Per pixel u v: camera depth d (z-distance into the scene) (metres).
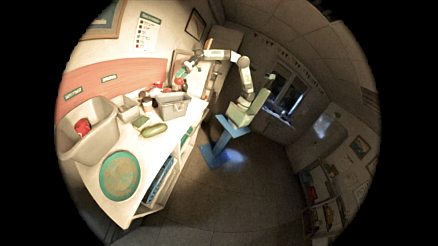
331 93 0.964
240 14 0.681
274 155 2.037
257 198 1.004
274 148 2.314
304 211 0.771
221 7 0.571
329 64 0.448
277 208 0.879
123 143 0.237
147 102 0.365
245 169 1.405
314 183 1.131
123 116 0.271
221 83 1.437
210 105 1.751
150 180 0.212
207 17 0.594
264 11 0.422
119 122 0.285
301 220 0.605
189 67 0.442
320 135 1.284
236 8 0.552
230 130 0.873
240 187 1.105
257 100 0.820
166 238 0.309
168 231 0.384
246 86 0.671
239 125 0.838
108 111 0.202
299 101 1.763
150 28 0.240
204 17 0.559
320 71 0.803
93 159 0.091
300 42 0.608
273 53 1.241
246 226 0.628
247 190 1.089
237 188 1.080
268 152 2.044
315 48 0.460
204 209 0.730
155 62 0.504
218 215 0.709
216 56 0.447
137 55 0.312
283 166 1.802
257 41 1.174
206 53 0.428
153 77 0.583
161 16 0.220
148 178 0.208
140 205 0.249
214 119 2.289
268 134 2.427
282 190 1.204
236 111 0.837
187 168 1.080
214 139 1.724
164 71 0.678
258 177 1.341
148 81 0.550
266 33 0.953
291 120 1.968
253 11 0.507
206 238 0.441
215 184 1.040
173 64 0.665
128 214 0.085
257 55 1.377
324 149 1.061
